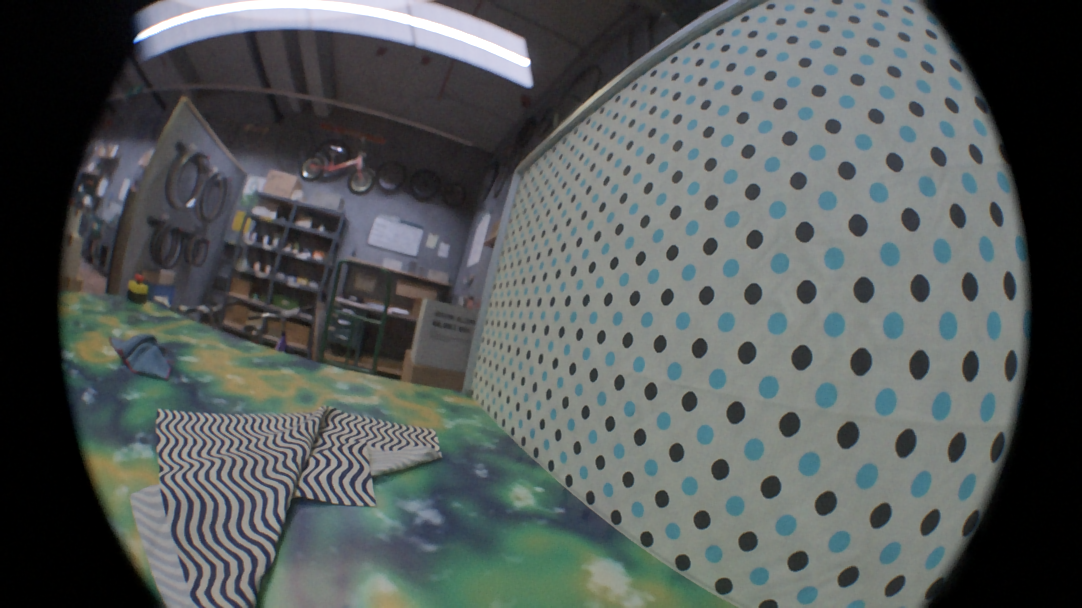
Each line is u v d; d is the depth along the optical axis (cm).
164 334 28.5
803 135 19.0
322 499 19.9
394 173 417.3
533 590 17.3
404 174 416.9
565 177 65.3
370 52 254.0
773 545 14.0
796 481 15.1
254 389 35.5
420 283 442.8
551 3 190.2
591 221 51.3
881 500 7.8
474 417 66.7
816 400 15.9
